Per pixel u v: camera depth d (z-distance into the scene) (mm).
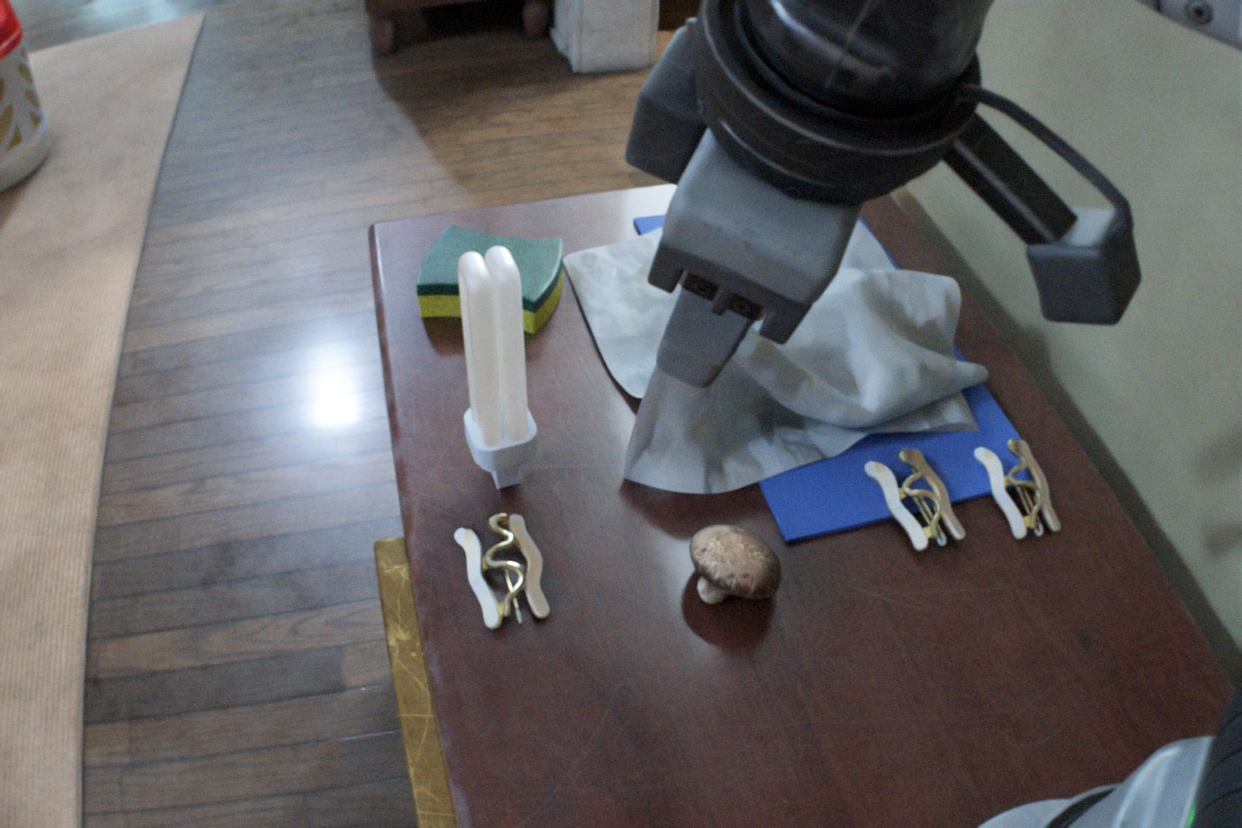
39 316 1374
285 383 1297
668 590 481
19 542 1064
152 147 1747
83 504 1117
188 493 1150
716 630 466
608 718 429
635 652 455
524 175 1686
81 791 848
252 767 901
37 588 1019
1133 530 517
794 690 443
